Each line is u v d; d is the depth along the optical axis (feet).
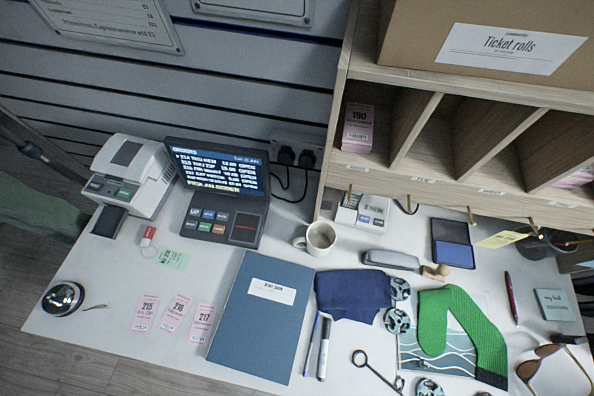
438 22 0.763
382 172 1.423
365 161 1.431
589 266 1.845
